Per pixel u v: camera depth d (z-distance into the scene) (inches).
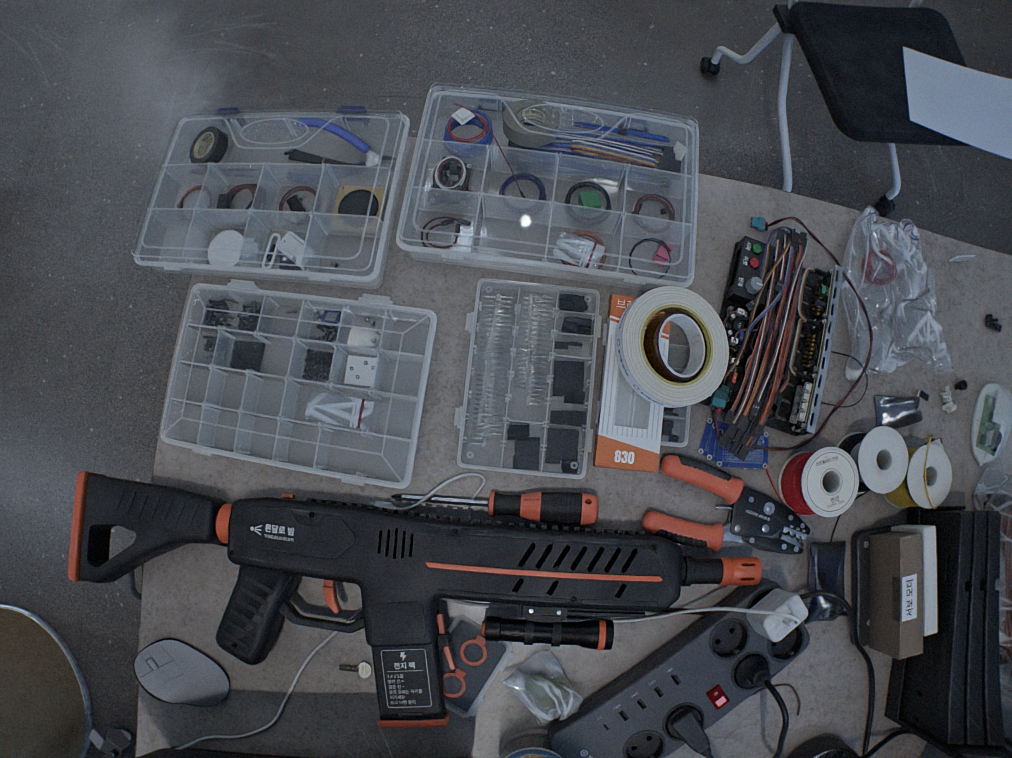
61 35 62.51
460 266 25.65
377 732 22.22
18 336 54.85
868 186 57.13
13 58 61.98
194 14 62.29
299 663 22.75
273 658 22.77
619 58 59.71
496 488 24.03
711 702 20.88
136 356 54.26
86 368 54.10
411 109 58.57
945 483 21.45
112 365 54.12
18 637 44.95
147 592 23.20
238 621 21.14
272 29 61.22
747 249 24.38
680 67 59.56
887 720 21.80
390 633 20.83
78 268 56.12
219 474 24.15
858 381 23.96
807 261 25.66
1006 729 21.58
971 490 23.66
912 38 39.87
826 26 39.84
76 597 49.86
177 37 61.64
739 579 21.43
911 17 40.32
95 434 52.88
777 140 57.96
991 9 62.40
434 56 59.84
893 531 22.44
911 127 38.26
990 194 57.30
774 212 26.09
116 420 53.12
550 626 21.37
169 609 23.08
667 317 22.60
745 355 24.52
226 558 23.52
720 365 23.09
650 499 23.90
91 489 22.29
